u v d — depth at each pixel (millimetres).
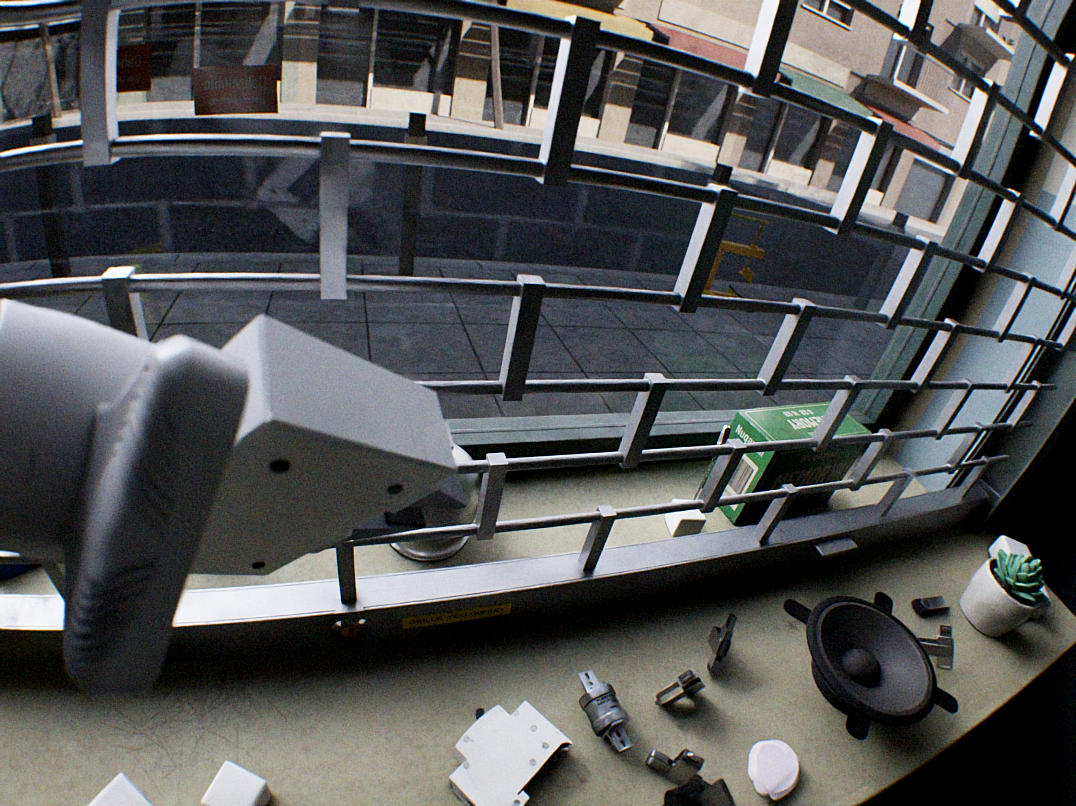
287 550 225
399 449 179
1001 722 790
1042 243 540
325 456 159
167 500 103
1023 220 561
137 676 104
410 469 188
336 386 165
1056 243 521
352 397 170
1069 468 714
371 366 188
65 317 125
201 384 104
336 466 167
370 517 220
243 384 113
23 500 104
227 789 267
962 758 847
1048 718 699
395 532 289
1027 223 556
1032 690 741
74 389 114
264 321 149
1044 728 702
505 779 321
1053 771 667
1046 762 683
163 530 102
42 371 108
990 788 780
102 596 101
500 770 325
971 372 662
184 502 105
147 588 102
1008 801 736
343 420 160
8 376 100
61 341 116
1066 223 502
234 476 152
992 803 759
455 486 280
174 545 105
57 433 109
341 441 156
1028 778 709
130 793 244
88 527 106
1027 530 788
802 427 575
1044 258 541
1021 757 733
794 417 591
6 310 107
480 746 337
